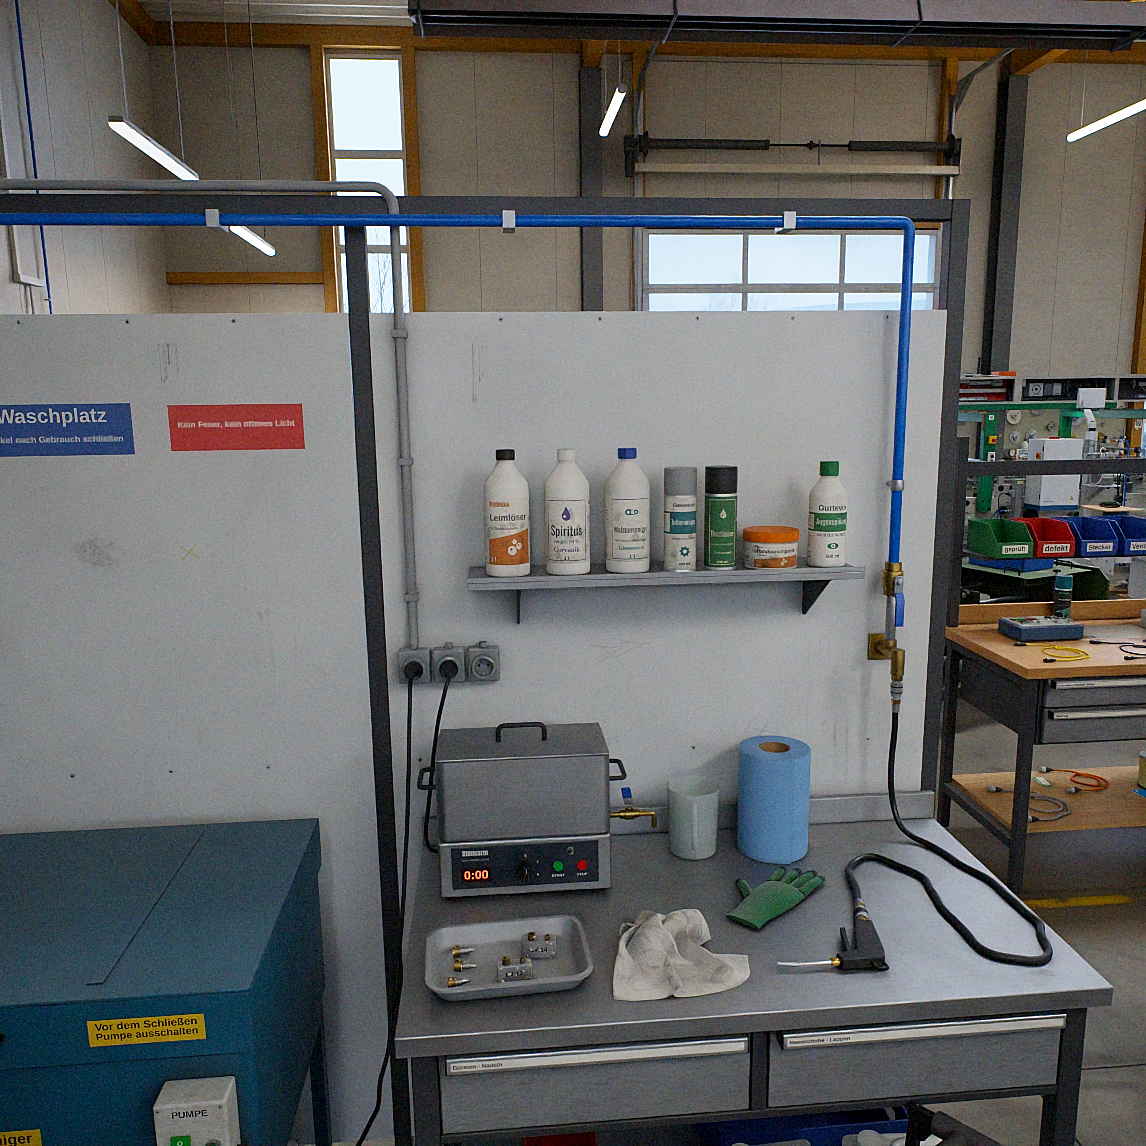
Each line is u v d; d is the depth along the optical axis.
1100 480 9.658
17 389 1.842
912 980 1.560
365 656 2.001
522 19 7.401
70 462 1.875
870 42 7.873
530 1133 1.519
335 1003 2.138
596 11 7.156
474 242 12.468
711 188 12.623
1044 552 3.711
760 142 12.212
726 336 1.950
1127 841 3.930
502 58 12.096
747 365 1.965
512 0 7.118
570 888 1.834
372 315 1.878
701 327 1.942
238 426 1.892
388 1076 2.184
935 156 12.818
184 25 11.567
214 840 1.820
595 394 1.947
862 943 1.627
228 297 12.308
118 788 2.003
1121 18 7.541
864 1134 1.799
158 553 1.923
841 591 2.073
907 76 12.597
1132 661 3.396
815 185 12.741
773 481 2.015
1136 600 4.036
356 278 1.867
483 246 12.487
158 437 1.882
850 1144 1.826
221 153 11.992
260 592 1.956
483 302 12.615
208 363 1.866
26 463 1.868
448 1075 1.486
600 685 2.061
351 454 1.923
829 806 2.131
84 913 1.564
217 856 1.755
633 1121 1.533
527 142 12.306
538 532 1.987
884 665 2.114
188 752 2.003
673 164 12.148
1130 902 3.459
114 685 1.963
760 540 1.887
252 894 1.617
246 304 12.344
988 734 5.190
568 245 12.585
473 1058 1.453
